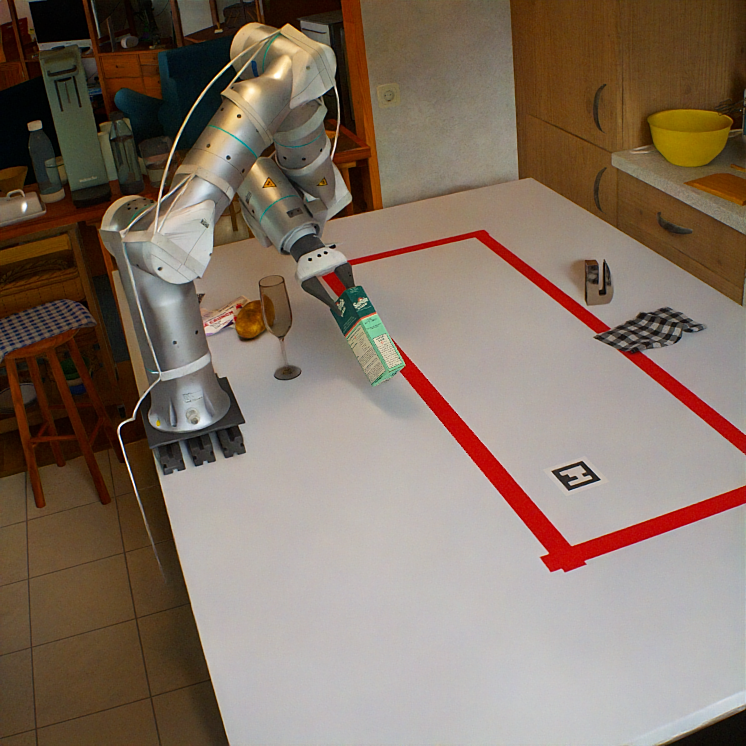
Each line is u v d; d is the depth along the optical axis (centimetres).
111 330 402.5
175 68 525.0
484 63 317.1
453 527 146.8
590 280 203.7
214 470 166.8
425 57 309.2
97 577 263.2
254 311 208.7
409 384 185.7
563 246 236.8
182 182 149.5
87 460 285.8
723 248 230.7
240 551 146.8
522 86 318.6
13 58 745.5
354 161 317.7
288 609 134.5
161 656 234.1
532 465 158.6
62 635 243.4
